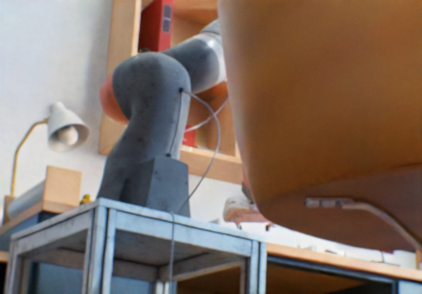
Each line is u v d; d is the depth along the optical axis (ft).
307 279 10.337
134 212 6.475
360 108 2.808
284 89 3.029
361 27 2.837
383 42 2.784
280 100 3.041
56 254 7.495
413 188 2.994
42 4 11.149
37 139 10.673
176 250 7.437
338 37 2.886
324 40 2.921
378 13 2.808
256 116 3.162
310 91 2.939
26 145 10.589
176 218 6.657
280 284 10.659
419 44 2.715
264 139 3.120
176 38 11.917
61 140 9.820
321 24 2.937
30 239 7.148
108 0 11.606
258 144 3.160
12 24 10.893
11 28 10.874
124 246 7.398
